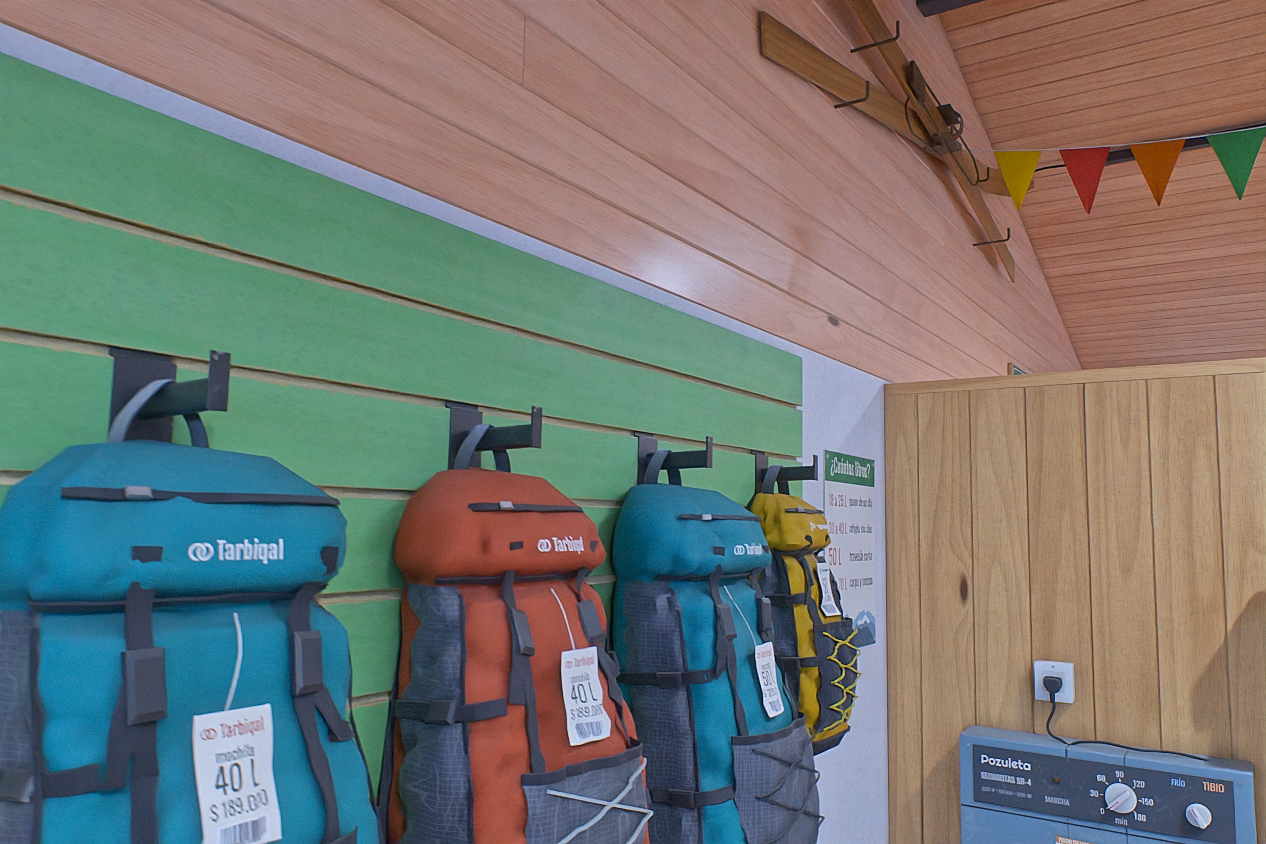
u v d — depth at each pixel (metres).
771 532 1.510
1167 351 4.578
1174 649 1.875
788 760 1.159
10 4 0.684
